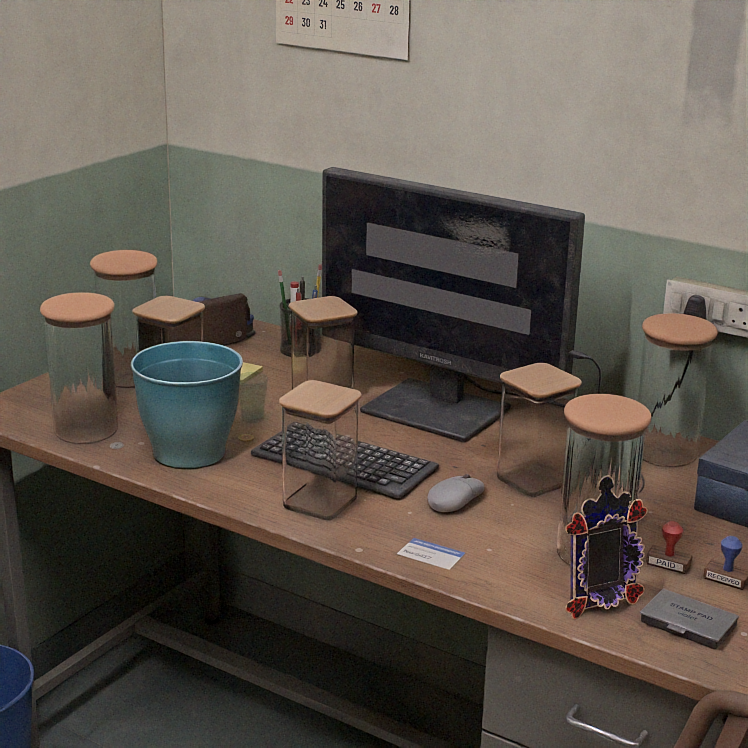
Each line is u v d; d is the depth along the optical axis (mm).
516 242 2200
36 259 2592
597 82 2259
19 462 2680
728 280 2244
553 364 2236
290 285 2626
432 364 2376
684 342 2124
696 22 2134
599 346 2420
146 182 2809
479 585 1874
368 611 2951
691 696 1685
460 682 2861
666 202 2260
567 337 2208
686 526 2041
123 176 2746
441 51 2403
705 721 1651
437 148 2473
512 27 2312
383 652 2958
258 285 2822
